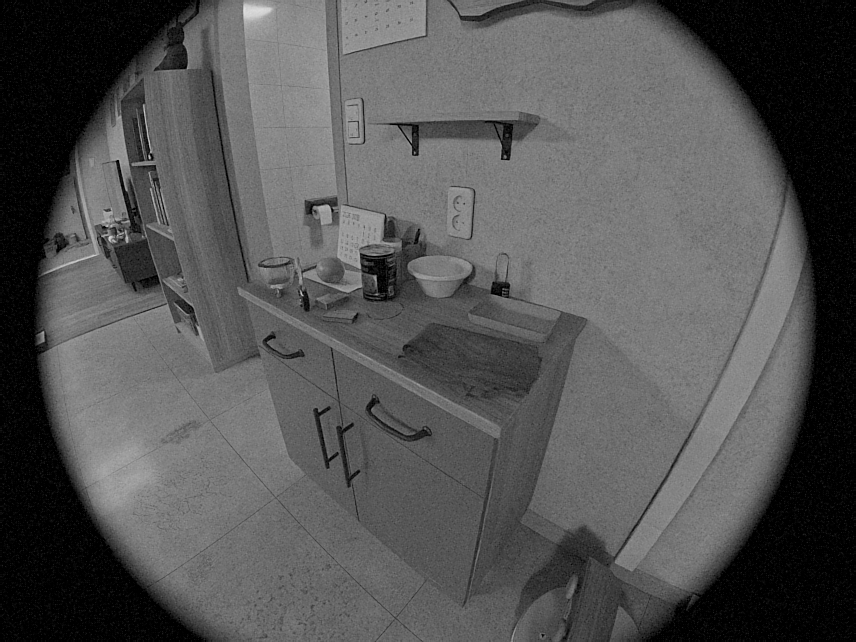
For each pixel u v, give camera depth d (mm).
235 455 1344
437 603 894
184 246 1521
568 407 856
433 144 828
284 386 947
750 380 551
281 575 943
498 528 744
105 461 1241
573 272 727
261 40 1760
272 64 1865
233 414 1556
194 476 1237
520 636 742
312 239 2501
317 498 1192
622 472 817
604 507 889
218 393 1684
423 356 567
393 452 687
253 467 1297
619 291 680
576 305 749
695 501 712
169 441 1382
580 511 949
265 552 1003
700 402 644
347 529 1092
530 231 755
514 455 618
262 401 1644
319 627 822
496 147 733
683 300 607
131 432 1406
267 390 1719
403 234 1000
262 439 1429
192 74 1297
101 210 3839
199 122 1397
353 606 880
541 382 561
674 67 478
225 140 1491
